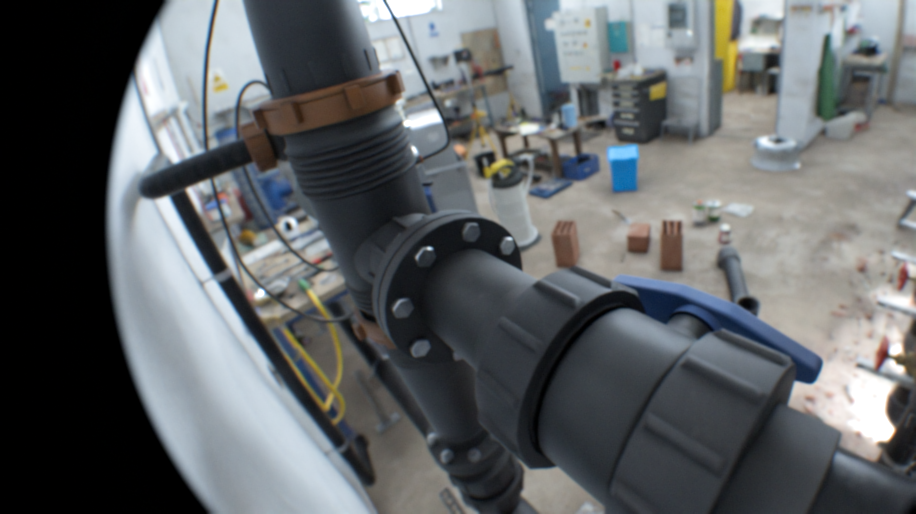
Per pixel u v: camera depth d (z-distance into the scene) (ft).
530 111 24.054
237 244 7.190
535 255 10.389
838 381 5.841
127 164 2.197
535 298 1.188
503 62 23.750
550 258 10.163
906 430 3.030
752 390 0.786
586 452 0.943
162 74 7.998
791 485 0.721
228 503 1.241
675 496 0.735
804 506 0.685
